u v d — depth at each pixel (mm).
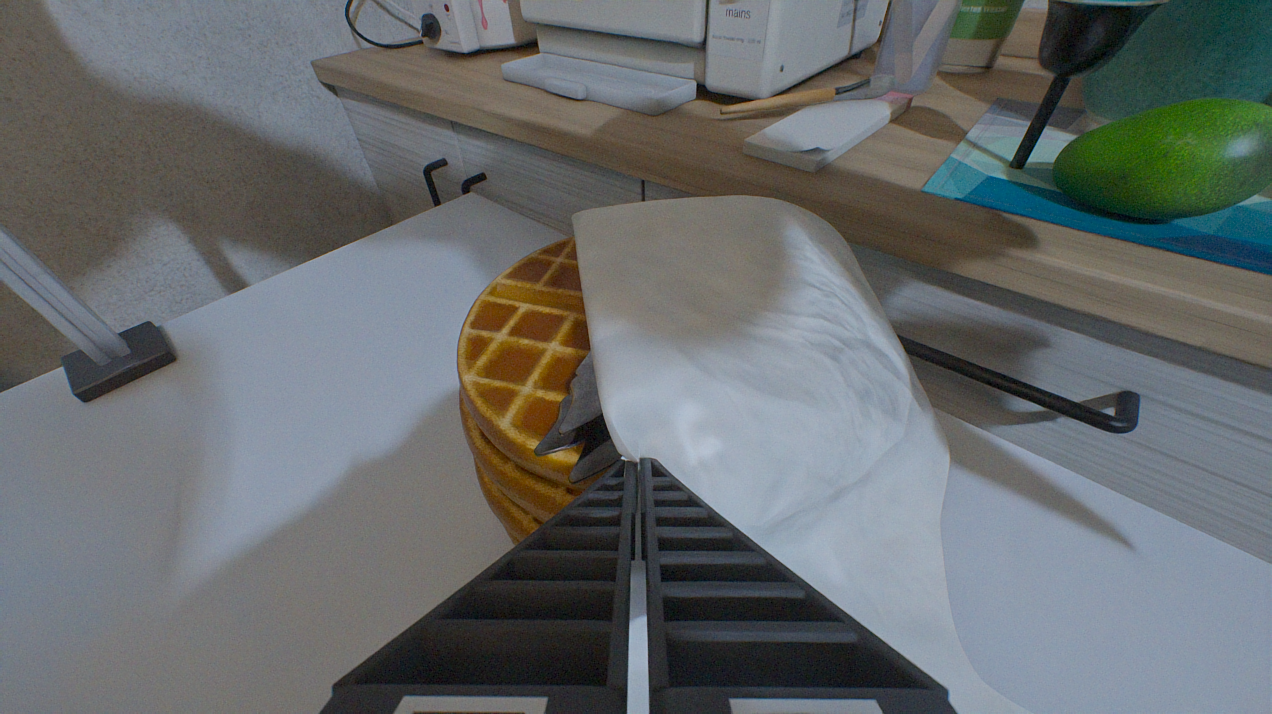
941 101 507
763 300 213
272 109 758
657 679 63
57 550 273
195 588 254
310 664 226
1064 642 221
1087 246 302
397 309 423
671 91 510
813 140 413
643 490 133
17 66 560
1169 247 294
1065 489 275
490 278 452
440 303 427
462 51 705
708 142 451
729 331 193
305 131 804
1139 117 295
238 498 292
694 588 84
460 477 297
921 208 345
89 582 259
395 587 250
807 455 179
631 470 148
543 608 85
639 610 163
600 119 509
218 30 675
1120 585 237
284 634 236
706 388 163
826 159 400
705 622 75
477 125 581
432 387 353
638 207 244
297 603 247
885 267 377
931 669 213
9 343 646
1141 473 344
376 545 267
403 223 536
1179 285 271
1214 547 248
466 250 490
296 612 243
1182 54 337
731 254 230
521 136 542
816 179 386
